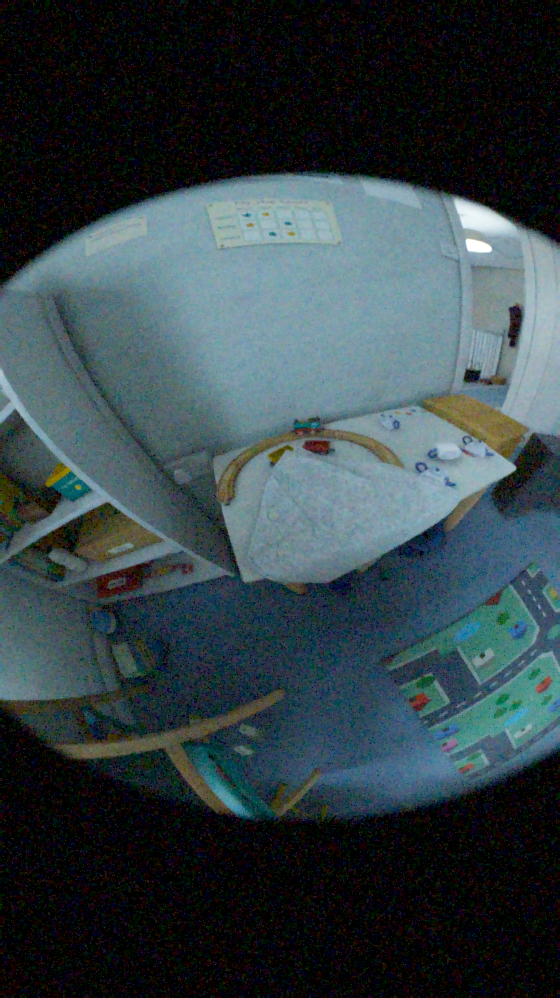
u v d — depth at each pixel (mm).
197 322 317
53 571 443
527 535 723
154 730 255
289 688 486
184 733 140
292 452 537
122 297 172
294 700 447
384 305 385
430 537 783
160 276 166
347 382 601
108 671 433
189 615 709
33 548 376
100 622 558
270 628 661
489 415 599
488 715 220
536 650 358
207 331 348
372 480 481
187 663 555
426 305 388
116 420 408
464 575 686
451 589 661
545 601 487
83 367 260
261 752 245
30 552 370
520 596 548
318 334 440
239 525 450
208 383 468
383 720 341
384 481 467
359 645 582
